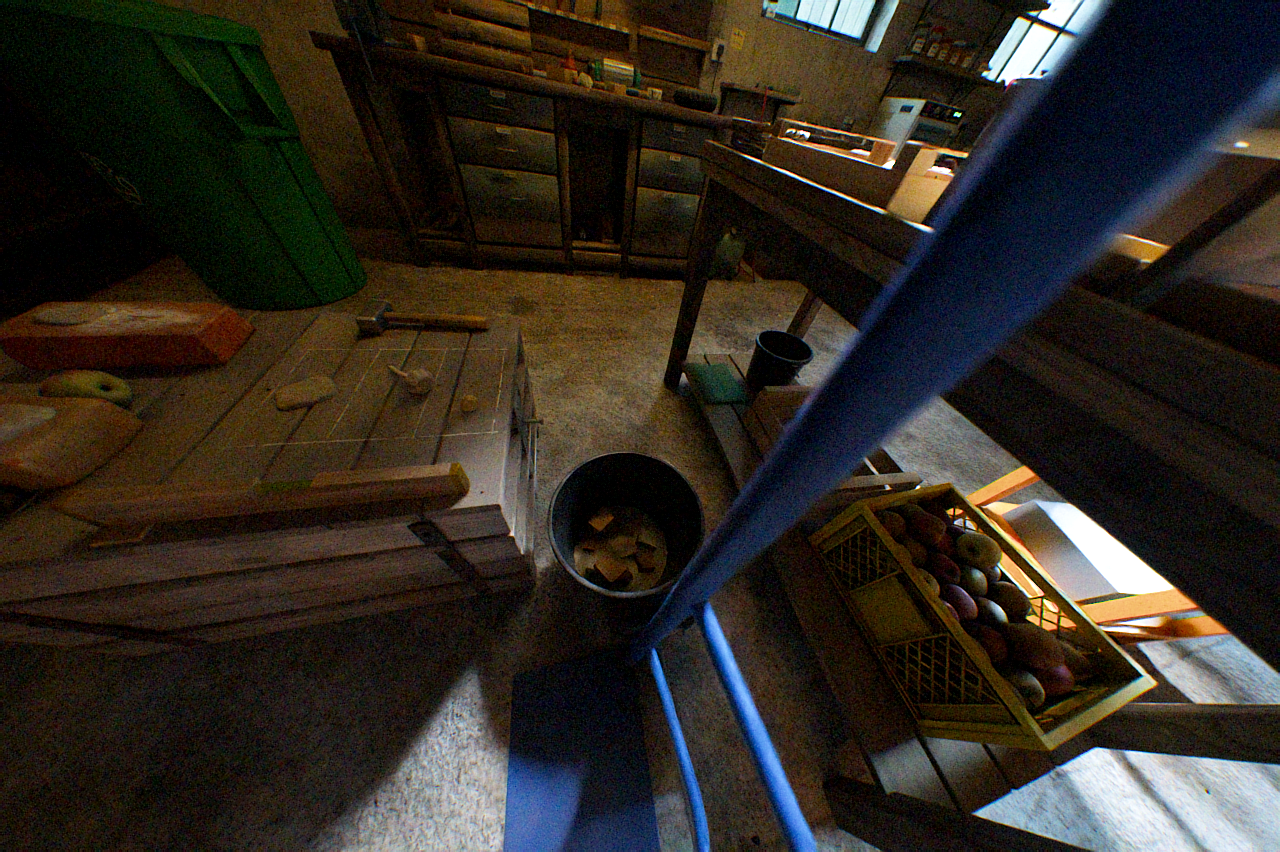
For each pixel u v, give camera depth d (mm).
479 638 708
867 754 556
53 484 386
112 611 461
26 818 479
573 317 1729
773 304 2255
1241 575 216
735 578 882
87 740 536
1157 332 220
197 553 404
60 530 365
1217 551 224
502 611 749
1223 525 221
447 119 1435
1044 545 879
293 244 1283
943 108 1941
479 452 520
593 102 1473
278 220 1218
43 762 515
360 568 523
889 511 717
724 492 1076
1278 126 195
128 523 369
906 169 394
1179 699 832
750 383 1249
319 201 1340
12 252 1411
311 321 690
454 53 1347
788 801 170
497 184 1642
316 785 538
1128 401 233
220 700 589
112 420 428
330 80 1658
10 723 537
